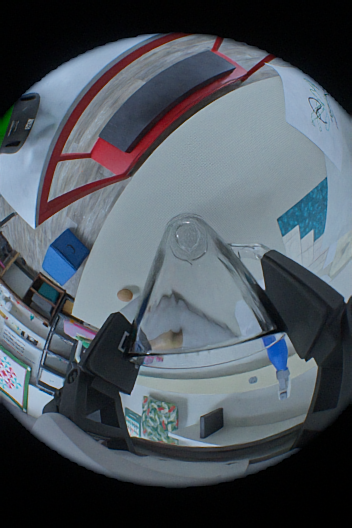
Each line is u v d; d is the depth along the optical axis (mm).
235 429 153
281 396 90
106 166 629
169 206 123
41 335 1264
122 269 181
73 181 760
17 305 1075
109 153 573
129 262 172
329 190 78
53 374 826
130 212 126
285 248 153
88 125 463
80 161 660
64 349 1501
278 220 126
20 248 1167
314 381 111
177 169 99
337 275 225
